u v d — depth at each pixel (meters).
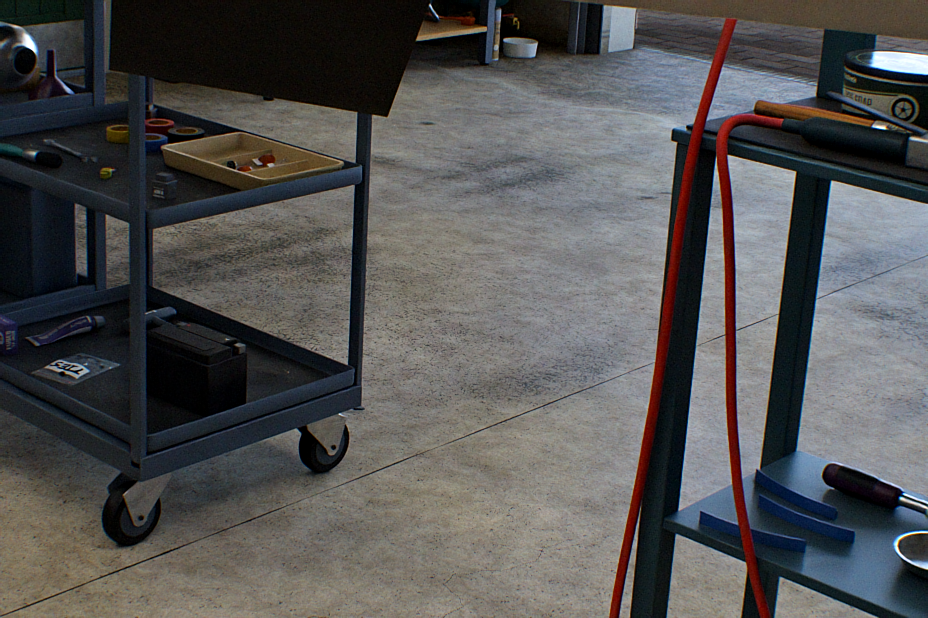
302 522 2.719
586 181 4.831
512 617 2.469
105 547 2.600
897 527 2.098
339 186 2.677
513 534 2.721
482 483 2.895
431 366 3.400
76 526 2.660
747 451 3.085
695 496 2.892
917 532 2.034
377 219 4.356
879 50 2.060
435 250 4.133
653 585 2.123
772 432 2.291
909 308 3.914
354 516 2.750
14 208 3.144
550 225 4.392
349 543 2.660
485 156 5.040
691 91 6.112
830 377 3.464
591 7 6.670
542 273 4.008
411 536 2.695
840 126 1.865
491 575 2.587
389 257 4.060
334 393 2.795
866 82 1.959
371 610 2.465
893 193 1.783
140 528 2.608
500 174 4.852
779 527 2.081
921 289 4.055
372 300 3.759
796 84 6.349
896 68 1.956
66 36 5.771
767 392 3.366
